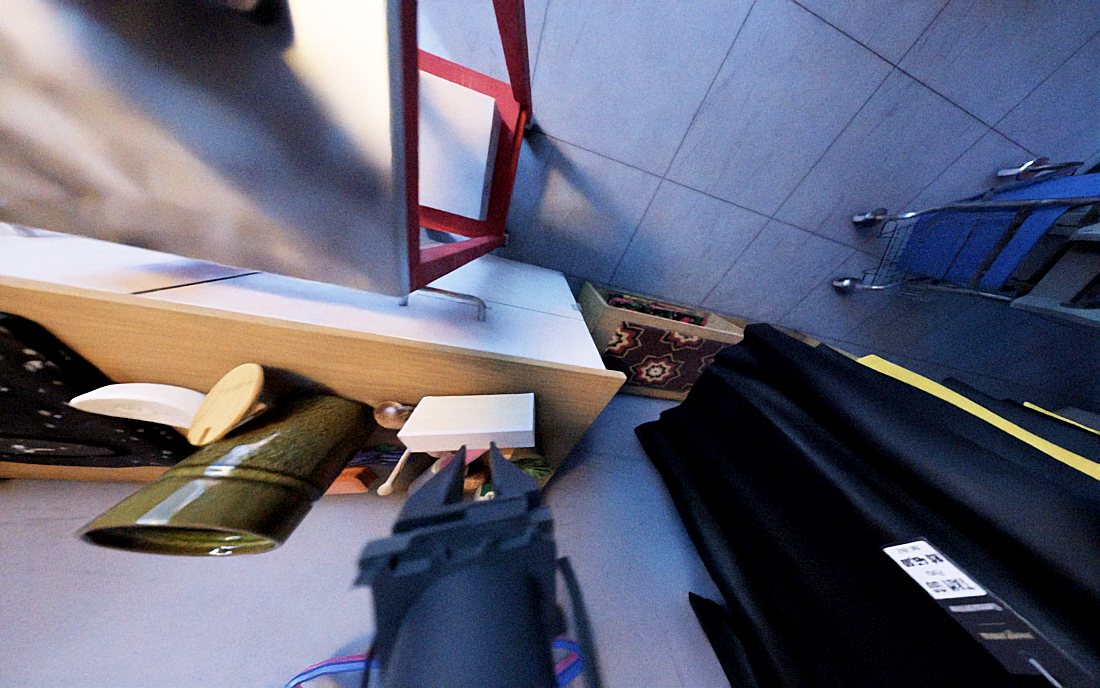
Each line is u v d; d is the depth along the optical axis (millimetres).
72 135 138
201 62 124
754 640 322
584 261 977
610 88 667
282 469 203
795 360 369
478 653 79
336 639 306
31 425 258
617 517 533
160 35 118
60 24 114
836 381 320
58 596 284
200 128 139
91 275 214
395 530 114
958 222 761
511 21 320
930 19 623
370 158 153
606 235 917
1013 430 355
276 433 219
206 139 143
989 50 665
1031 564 185
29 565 298
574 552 454
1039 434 468
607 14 586
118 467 321
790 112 723
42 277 196
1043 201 611
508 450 391
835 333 1323
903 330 1340
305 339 230
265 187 159
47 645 258
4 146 139
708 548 412
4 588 280
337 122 141
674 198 851
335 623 316
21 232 239
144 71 125
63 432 269
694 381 938
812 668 272
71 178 150
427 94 459
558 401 316
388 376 268
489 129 496
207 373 249
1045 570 178
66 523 334
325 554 370
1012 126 778
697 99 692
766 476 368
